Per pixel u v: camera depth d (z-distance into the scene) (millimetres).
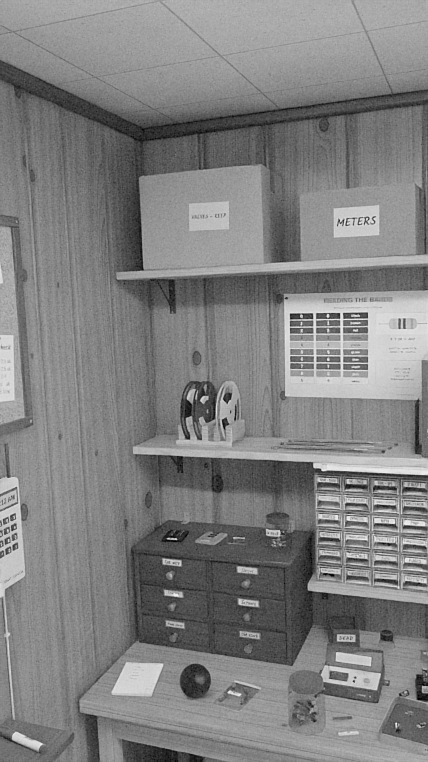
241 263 1787
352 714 1630
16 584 1532
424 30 1372
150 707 1691
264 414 2061
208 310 2086
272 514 1921
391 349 1906
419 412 1902
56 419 1677
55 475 1676
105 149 1895
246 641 1892
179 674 1835
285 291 1992
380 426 1945
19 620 1543
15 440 1527
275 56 1489
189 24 1296
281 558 1849
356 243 1682
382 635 1924
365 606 2025
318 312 1964
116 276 1909
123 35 1337
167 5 1208
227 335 2071
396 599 1817
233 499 2131
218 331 2079
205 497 2163
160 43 1386
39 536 1613
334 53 1484
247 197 1761
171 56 1463
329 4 1230
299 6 1234
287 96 1793
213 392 2057
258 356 2045
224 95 1762
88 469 1815
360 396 1950
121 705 1704
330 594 2059
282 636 1853
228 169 1768
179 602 1951
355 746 1514
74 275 1751
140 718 1678
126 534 2021
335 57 1510
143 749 2123
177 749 1699
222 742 1652
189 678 1688
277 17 1279
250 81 1656
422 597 1792
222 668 1857
